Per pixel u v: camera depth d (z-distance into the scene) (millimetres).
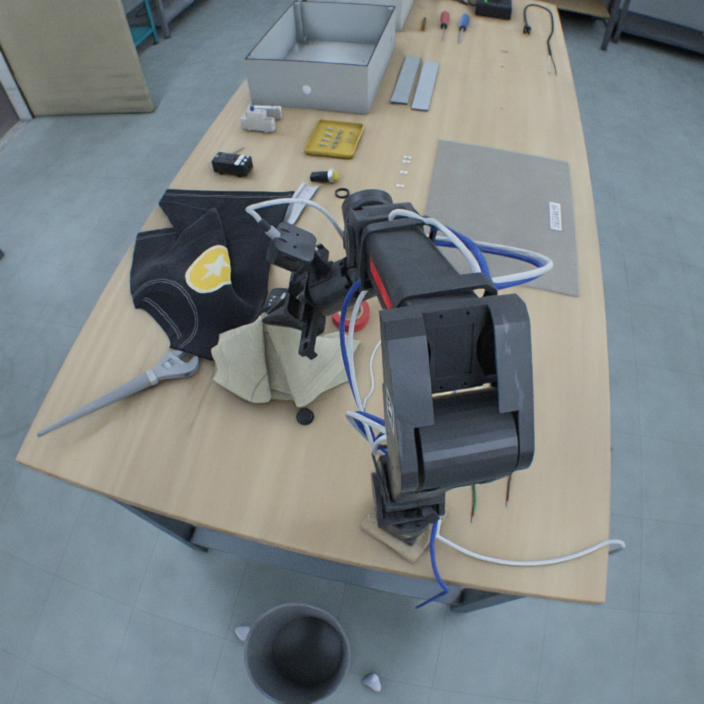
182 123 2638
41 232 2211
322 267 575
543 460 694
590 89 2816
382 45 1166
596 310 834
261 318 655
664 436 1593
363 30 1331
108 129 2662
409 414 286
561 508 655
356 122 1114
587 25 3411
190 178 1044
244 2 3651
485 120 1141
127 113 2745
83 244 2148
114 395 734
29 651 1248
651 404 1661
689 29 3254
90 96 2655
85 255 2109
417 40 1387
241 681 1237
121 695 1199
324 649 1284
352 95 1119
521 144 1089
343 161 1056
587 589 593
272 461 705
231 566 1416
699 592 1300
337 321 808
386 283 355
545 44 1396
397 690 1220
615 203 2224
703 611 1266
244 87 1249
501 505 662
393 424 294
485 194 993
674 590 1313
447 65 1296
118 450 715
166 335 824
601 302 843
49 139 2663
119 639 1288
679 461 1540
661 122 2644
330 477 691
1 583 1357
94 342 820
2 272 2082
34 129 2748
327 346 756
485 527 647
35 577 1376
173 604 1352
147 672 1240
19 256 2132
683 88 2914
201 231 920
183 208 964
